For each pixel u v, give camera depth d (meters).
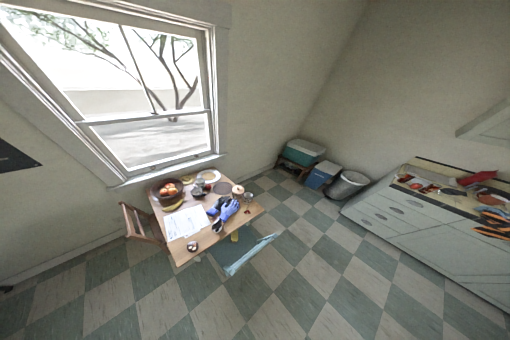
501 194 1.093
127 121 0.824
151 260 1.265
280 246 1.418
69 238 1.103
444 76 1.085
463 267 1.085
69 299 1.031
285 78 1.260
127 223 0.820
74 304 1.010
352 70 1.461
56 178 0.777
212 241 0.833
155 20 0.649
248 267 1.251
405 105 1.299
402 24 1.120
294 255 1.352
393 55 1.222
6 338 0.873
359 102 1.535
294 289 1.135
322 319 1.001
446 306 1.088
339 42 1.344
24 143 0.617
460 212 0.948
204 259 1.290
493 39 0.899
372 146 1.625
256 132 1.577
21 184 0.708
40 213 0.853
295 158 2.128
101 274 1.163
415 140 1.351
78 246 1.215
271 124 1.640
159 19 0.615
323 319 1.001
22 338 0.876
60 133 0.648
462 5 0.922
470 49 0.966
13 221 0.800
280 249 1.393
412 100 1.255
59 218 0.944
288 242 1.456
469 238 0.986
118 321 0.951
